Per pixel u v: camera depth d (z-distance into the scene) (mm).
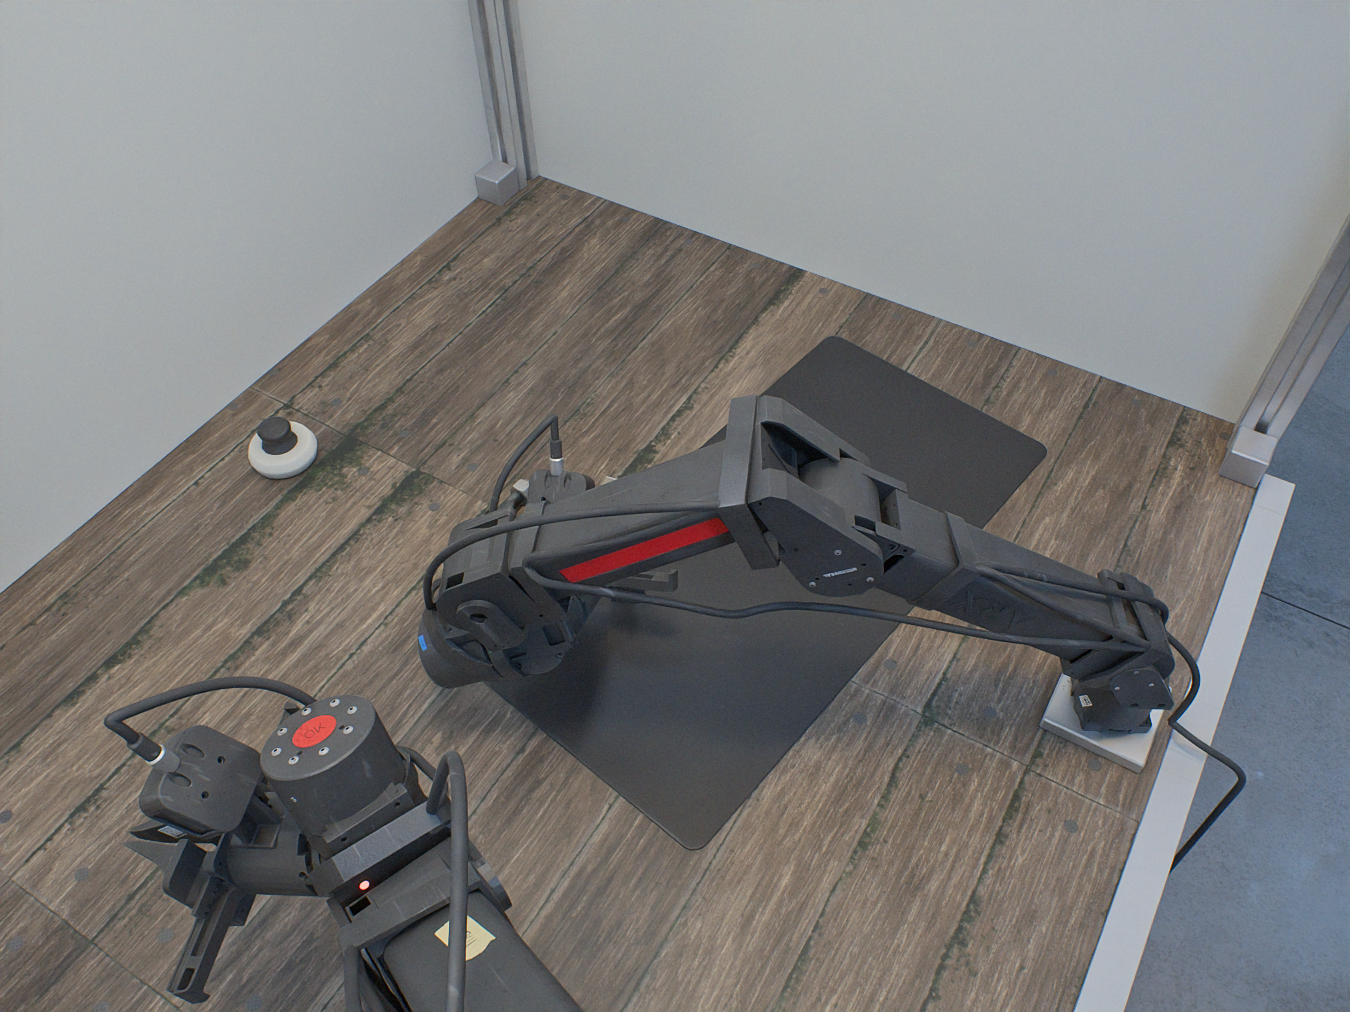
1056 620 774
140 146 956
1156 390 1156
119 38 901
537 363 1202
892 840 854
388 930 502
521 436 1133
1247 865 1647
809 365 1193
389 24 1152
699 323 1242
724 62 1163
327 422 1149
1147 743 889
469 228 1358
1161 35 919
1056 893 827
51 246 921
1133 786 881
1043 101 1010
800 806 873
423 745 910
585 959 800
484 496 1082
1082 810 868
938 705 929
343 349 1220
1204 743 884
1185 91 939
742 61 1151
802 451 743
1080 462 1102
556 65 1288
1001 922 814
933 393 1164
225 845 618
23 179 878
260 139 1066
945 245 1172
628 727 917
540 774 893
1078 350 1174
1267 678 1850
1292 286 1005
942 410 1148
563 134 1357
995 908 820
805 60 1111
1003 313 1192
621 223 1362
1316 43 864
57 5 847
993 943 804
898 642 969
